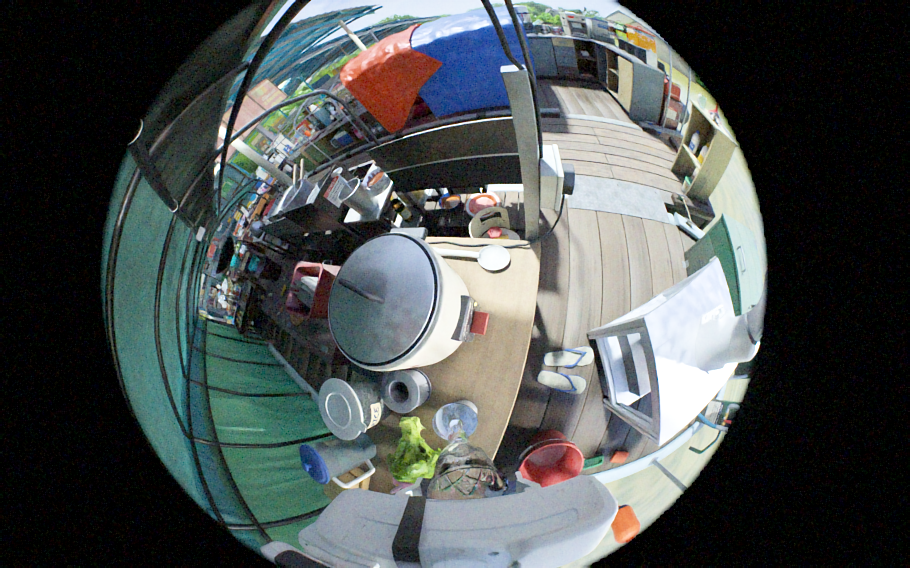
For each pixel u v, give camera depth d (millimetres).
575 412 633
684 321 219
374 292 315
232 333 1571
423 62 1024
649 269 656
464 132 493
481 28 624
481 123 446
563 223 958
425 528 51
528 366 816
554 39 807
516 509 58
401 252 331
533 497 66
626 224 777
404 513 65
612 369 533
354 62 1247
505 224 817
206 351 847
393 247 343
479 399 391
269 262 1410
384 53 978
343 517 52
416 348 279
